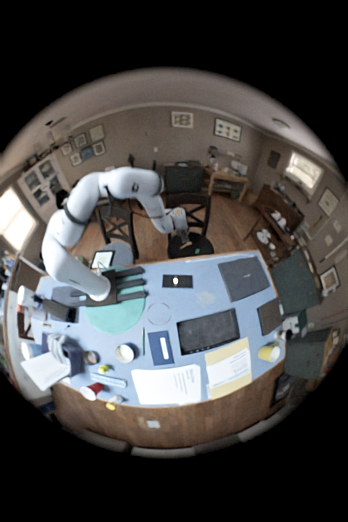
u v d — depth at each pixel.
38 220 1.493
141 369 0.330
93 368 0.308
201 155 1.815
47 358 0.200
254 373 0.255
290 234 0.920
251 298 0.465
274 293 0.458
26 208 1.005
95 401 0.510
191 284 0.513
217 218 2.097
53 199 1.657
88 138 0.968
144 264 0.582
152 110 0.739
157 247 1.765
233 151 1.570
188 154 1.808
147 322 0.444
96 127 0.795
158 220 0.477
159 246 1.773
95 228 2.093
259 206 2.107
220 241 1.797
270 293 0.462
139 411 0.528
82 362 0.315
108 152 1.475
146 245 1.792
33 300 0.334
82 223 0.233
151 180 0.274
